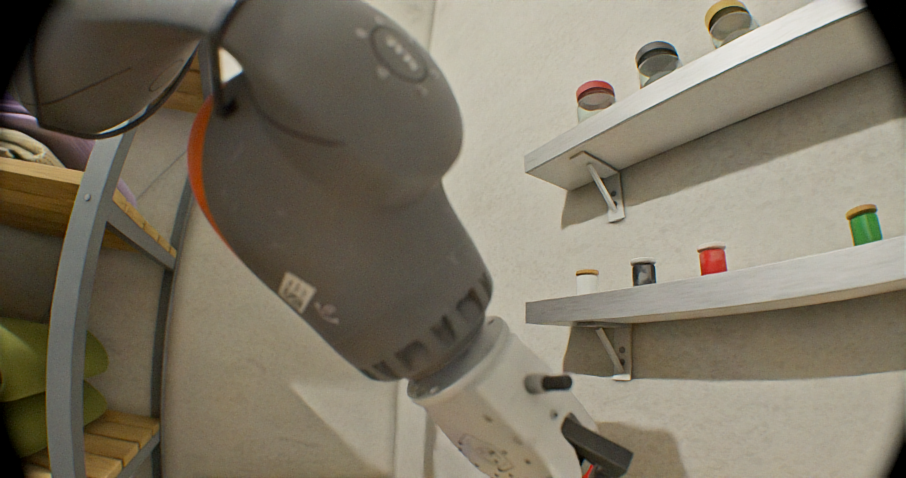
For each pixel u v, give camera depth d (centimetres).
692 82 25.4
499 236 64.3
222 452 66.2
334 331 15.9
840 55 15.6
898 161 14.0
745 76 22.3
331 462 79.8
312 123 10.3
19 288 43.4
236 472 66.7
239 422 70.2
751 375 24.9
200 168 13.3
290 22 9.7
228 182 12.4
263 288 79.9
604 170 42.1
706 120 29.6
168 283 66.1
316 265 14.3
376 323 15.2
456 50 98.3
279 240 13.5
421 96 12.8
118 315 58.9
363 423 86.6
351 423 85.0
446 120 14.2
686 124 30.9
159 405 59.6
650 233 37.8
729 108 26.9
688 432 29.0
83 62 8.6
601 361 40.8
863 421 14.5
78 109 10.4
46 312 47.6
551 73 57.7
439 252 16.1
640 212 39.4
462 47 94.8
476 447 20.7
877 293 15.2
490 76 77.0
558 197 52.5
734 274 21.3
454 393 17.3
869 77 15.4
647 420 33.5
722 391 27.1
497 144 69.8
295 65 9.8
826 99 19.9
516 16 71.0
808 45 16.5
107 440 38.3
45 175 23.3
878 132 15.5
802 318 21.7
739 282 20.8
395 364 16.0
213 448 65.3
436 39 117.5
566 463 16.9
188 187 71.7
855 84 16.9
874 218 13.9
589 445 17.1
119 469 32.8
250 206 12.7
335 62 10.4
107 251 59.3
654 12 38.5
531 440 16.4
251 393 73.4
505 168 66.1
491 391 16.6
